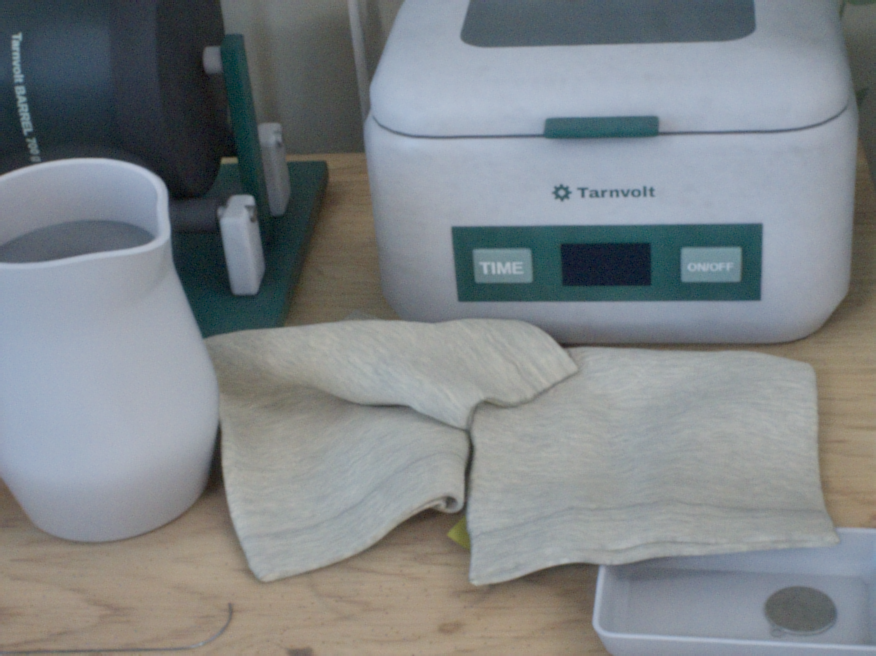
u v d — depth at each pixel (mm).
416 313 720
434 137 677
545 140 669
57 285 578
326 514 638
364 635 589
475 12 782
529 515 610
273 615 601
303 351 675
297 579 616
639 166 666
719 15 758
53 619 609
